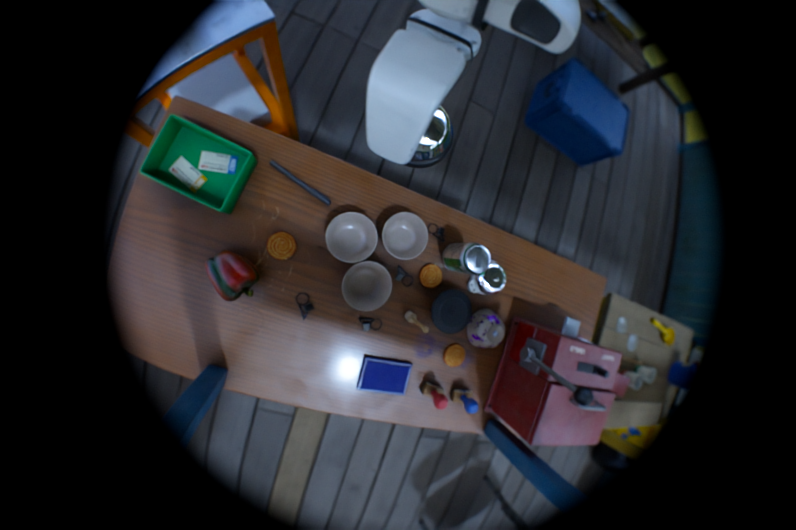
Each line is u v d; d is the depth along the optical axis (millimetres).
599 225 1957
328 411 547
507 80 1718
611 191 2012
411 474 1468
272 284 520
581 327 771
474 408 572
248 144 509
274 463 1239
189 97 892
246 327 503
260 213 515
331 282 555
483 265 538
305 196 542
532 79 1787
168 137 438
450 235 641
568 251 1850
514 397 607
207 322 480
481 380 662
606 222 1983
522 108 1751
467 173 1607
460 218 650
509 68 1727
